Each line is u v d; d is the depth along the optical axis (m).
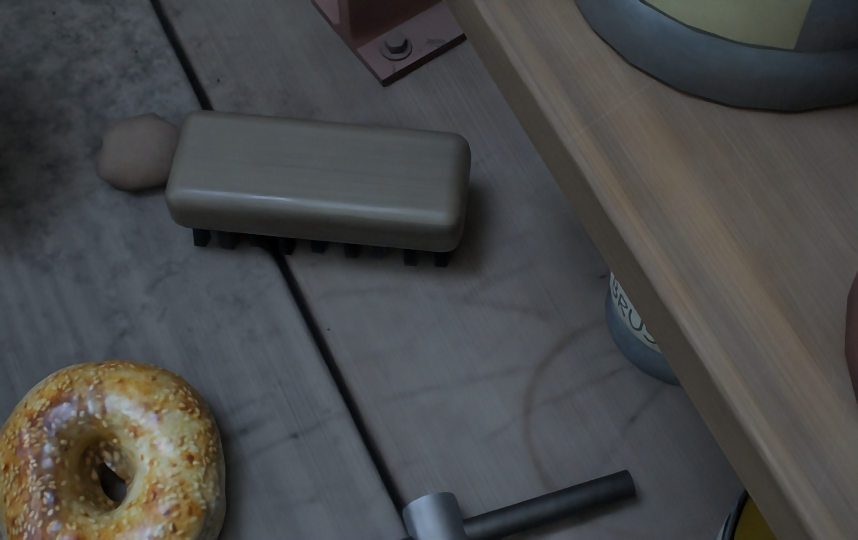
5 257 0.571
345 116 0.604
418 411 0.536
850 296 0.279
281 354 0.548
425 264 0.568
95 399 0.501
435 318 0.555
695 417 0.534
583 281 0.563
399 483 0.522
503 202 0.582
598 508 0.516
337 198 0.531
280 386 0.541
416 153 0.540
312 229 0.537
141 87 0.613
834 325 0.281
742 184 0.298
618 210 0.295
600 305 0.558
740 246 0.290
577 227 0.576
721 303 0.284
